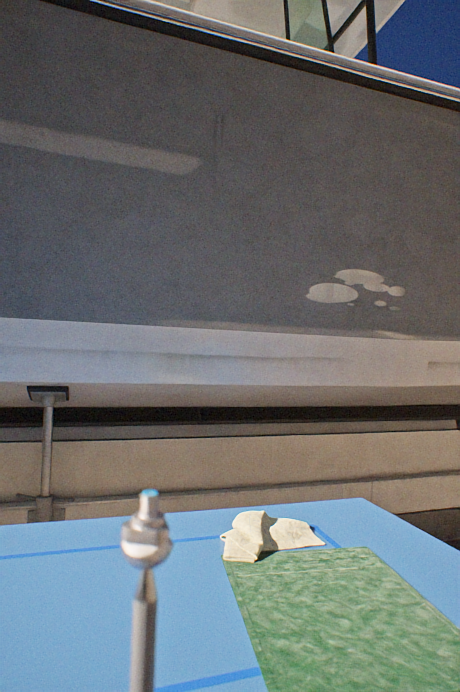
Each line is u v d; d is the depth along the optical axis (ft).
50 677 1.696
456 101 4.957
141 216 4.001
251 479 5.818
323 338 4.736
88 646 1.882
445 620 2.155
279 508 3.705
